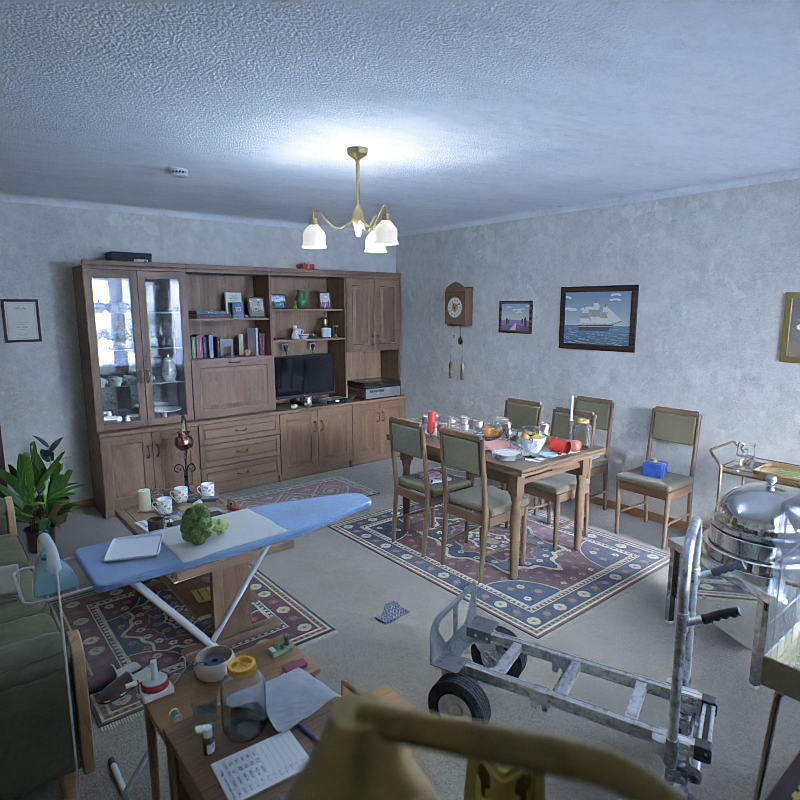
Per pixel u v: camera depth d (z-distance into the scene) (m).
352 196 4.579
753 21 1.772
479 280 5.901
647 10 1.704
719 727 2.407
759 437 4.050
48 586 1.708
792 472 3.697
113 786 2.119
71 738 2.003
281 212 5.349
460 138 3.001
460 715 2.319
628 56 2.018
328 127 2.810
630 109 2.564
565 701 2.162
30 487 4.089
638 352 4.670
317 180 3.993
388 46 1.935
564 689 2.231
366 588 3.601
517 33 1.845
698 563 2.161
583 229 4.934
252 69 2.120
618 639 3.043
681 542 3.070
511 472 3.498
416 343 6.756
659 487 4.124
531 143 3.097
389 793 0.360
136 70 2.126
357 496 2.580
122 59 2.031
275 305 5.717
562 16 1.738
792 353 3.834
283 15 1.727
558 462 3.654
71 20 1.753
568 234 5.051
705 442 4.338
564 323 5.162
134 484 4.865
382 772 0.362
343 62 2.061
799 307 3.776
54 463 4.147
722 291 4.136
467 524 4.242
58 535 4.450
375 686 2.673
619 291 4.729
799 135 2.965
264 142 3.064
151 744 1.799
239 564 2.959
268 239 5.838
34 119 2.678
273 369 5.630
